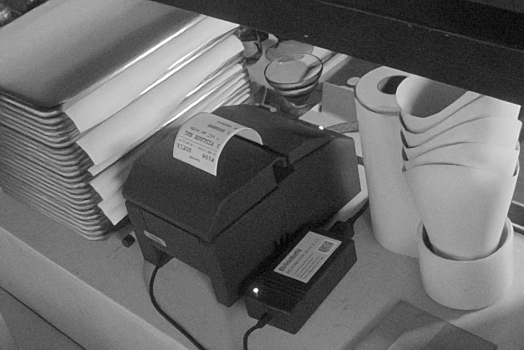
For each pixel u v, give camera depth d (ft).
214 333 3.323
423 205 2.978
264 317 3.241
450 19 1.732
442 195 2.865
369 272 3.440
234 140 3.497
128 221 3.948
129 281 3.641
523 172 3.833
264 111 3.786
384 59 1.868
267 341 3.245
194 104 3.972
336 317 3.281
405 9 1.797
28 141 3.677
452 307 3.198
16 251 4.298
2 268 4.655
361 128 3.263
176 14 4.058
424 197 2.928
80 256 3.827
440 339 3.087
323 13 1.920
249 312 3.330
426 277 3.220
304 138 3.467
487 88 1.712
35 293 4.469
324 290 3.331
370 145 3.244
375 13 1.814
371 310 3.277
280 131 3.536
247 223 3.323
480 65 1.692
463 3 1.776
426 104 3.043
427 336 3.109
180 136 3.445
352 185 3.755
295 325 3.218
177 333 3.356
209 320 3.383
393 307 3.270
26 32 4.063
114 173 3.698
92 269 3.743
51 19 4.137
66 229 3.999
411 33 1.772
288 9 1.993
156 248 3.597
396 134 3.122
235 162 3.376
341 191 3.709
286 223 3.499
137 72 3.630
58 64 3.879
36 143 3.612
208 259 3.295
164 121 3.839
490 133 2.694
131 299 3.552
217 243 3.234
